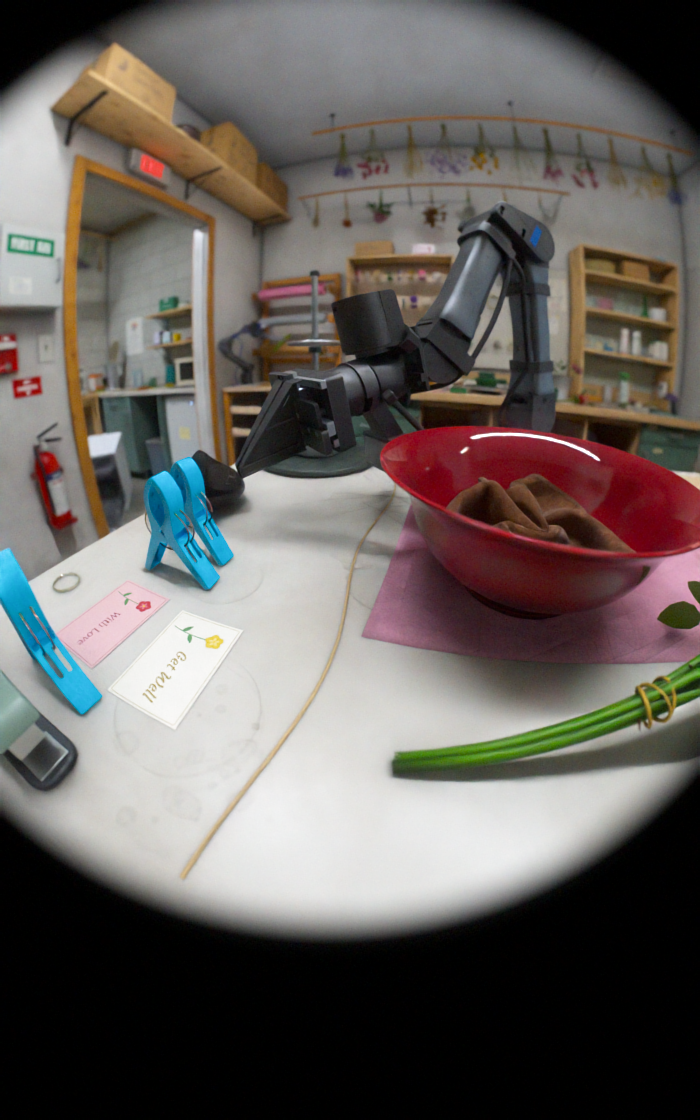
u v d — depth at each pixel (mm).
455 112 1325
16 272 693
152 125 894
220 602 236
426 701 148
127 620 200
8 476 859
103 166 923
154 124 891
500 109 1196
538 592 148
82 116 685
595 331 1805
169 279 2798
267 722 137
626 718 76
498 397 1606
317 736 130
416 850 69
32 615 117
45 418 1009
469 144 1654
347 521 375
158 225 2664
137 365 3220
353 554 308
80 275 2685
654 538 167
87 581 237
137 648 177
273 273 2478
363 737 129
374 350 332
